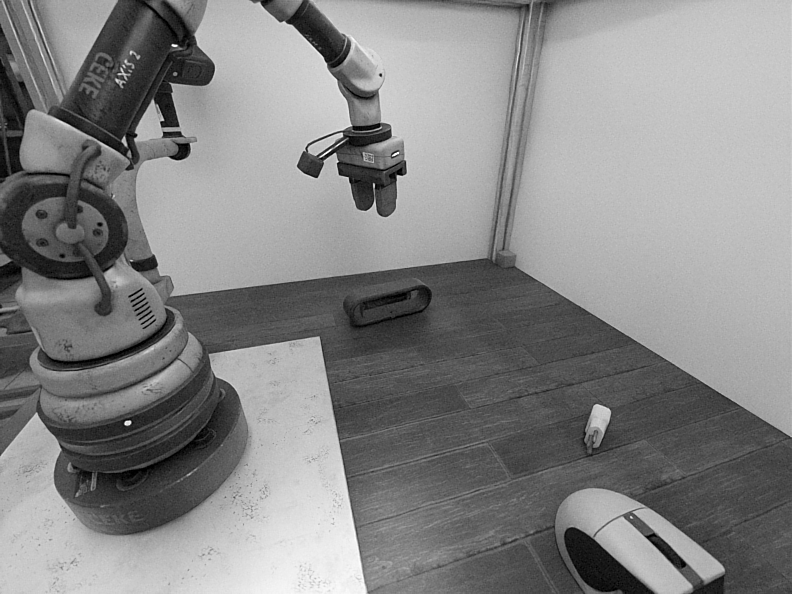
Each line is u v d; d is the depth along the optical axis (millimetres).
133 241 436
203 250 744
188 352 334
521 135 788
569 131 672
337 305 724
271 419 434
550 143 725
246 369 524
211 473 339
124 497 298
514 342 596
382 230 839
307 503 337
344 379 515
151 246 712
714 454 390
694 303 496
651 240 545
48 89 532
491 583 284
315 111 684
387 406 465
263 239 769
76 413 271
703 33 438
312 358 547
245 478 362
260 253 782
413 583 285
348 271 863
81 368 265
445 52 700
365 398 479
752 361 437
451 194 846
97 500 295
